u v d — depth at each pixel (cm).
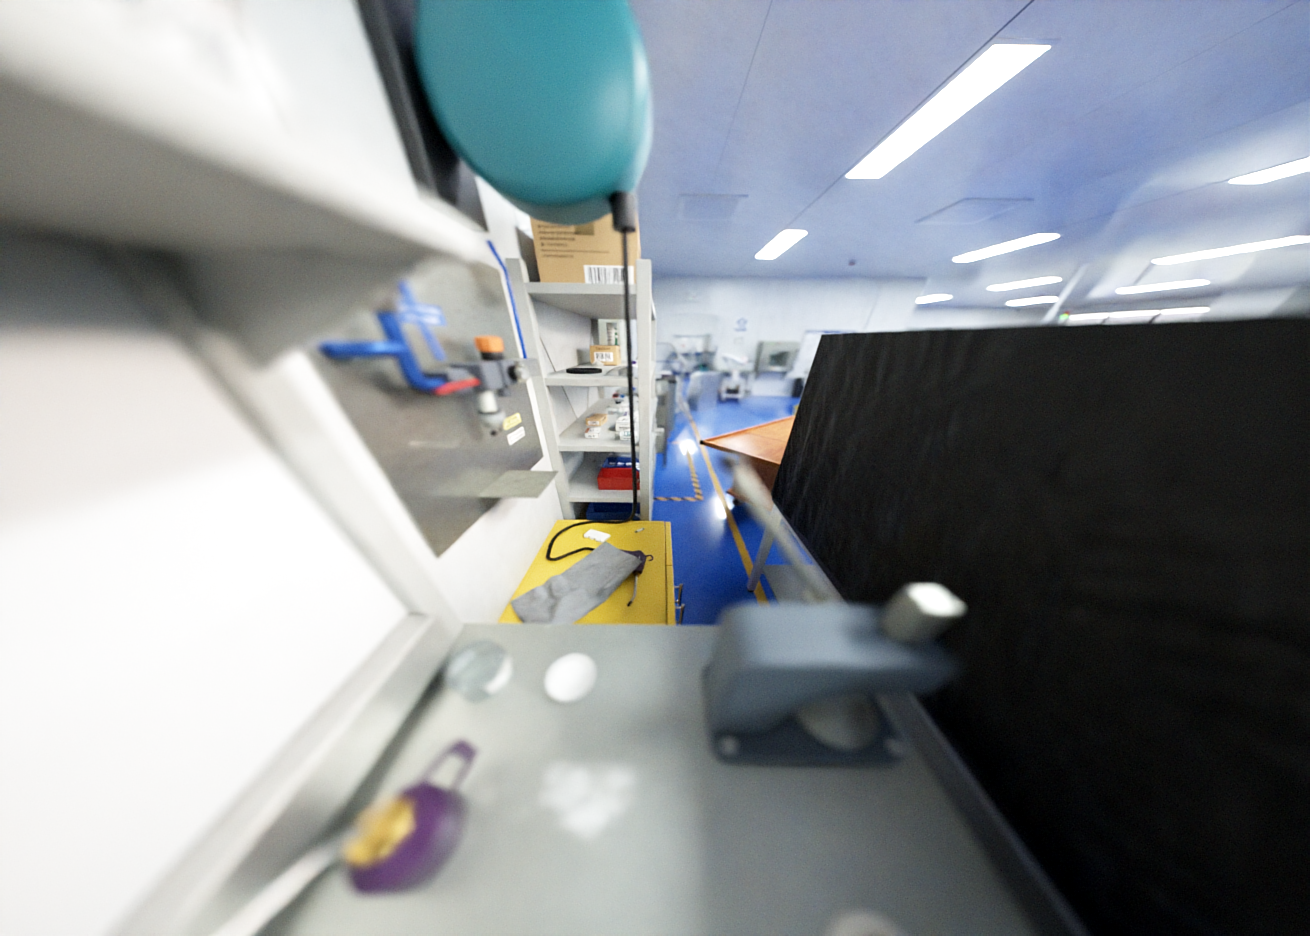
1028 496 36.4
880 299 603.6
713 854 29.5
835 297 606.2
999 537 39.3
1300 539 21.1
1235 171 219.5
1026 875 58.8
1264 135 182.4
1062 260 448.9
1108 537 30.0
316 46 31.8
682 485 258.8
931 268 506.0
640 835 30.6
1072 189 247.6
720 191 259.1
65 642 17.9
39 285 16.9
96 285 18.6
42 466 17.1
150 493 20.7
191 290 21.0
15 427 16.3
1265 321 22.5
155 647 21.1
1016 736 37.4
